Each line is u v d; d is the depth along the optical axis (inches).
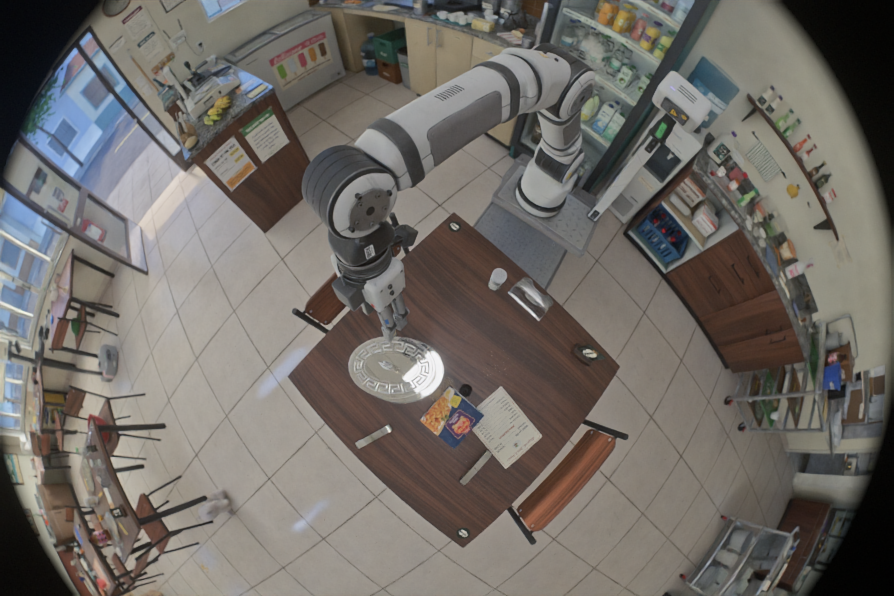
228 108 37.28
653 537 48.72
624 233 69.73
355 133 78.55
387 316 14.49
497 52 46.78
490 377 32.14
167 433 54.36
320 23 58.15
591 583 46.29
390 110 81.45
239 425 56.84
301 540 50.08
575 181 50.11
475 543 51.35
